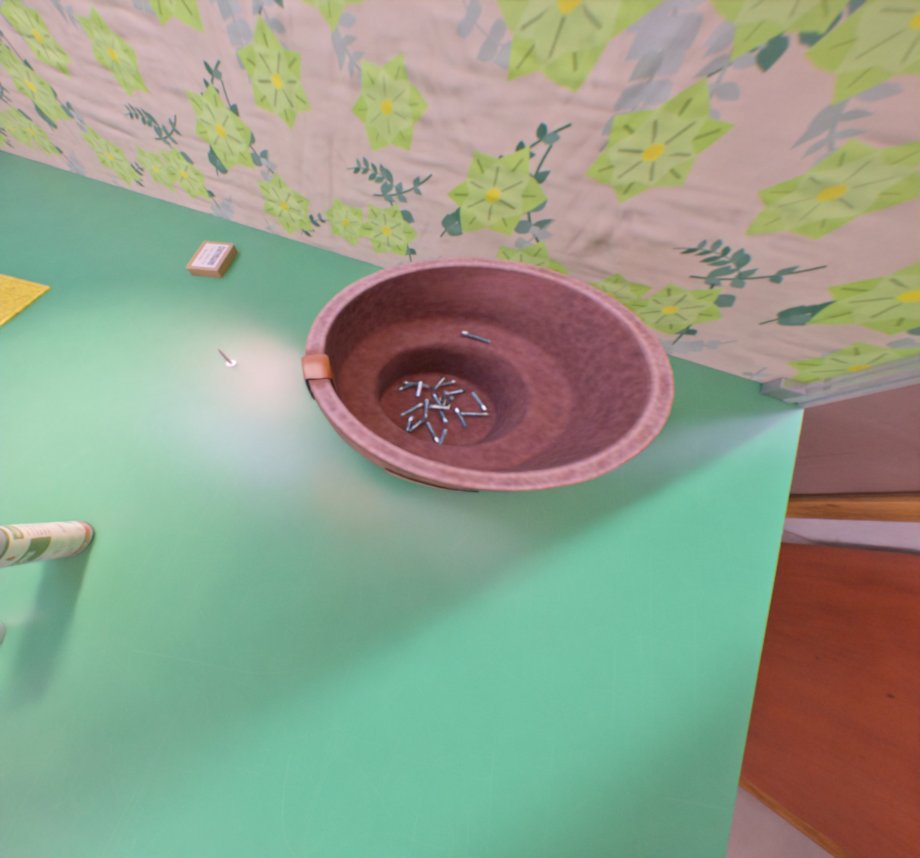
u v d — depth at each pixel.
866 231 0.288
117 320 0.551
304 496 0.409
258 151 0.490
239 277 0.594
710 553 0.372
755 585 0.357
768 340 0.414
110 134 0.597
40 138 0.703
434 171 0.404
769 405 0.457
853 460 0.648
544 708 0.312
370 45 0.321
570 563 0.370
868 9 0.201
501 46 0.283
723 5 0.221
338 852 0.272
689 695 0.315
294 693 0.321
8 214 0.696
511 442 0.327
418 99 0.344
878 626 0.750
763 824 0.843
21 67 0.543
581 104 0.294
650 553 0.373
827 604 0.845
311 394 0.285
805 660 0.809
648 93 0.271
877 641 0.736
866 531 0.820
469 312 0.380
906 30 0.202
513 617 0.347
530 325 0.359
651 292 0.424
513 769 0.293
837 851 0.608
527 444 0.325
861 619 0.779
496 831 0.276
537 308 0.337
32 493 0.417
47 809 0.287
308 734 0.307
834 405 0.567
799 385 0.442
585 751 0.298
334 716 0.312
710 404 0.459
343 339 0.334
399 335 0.393
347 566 0.372
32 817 0.285
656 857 0.268
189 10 0.361
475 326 0.394
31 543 0.318
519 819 0.279
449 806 0.284
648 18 0.238
